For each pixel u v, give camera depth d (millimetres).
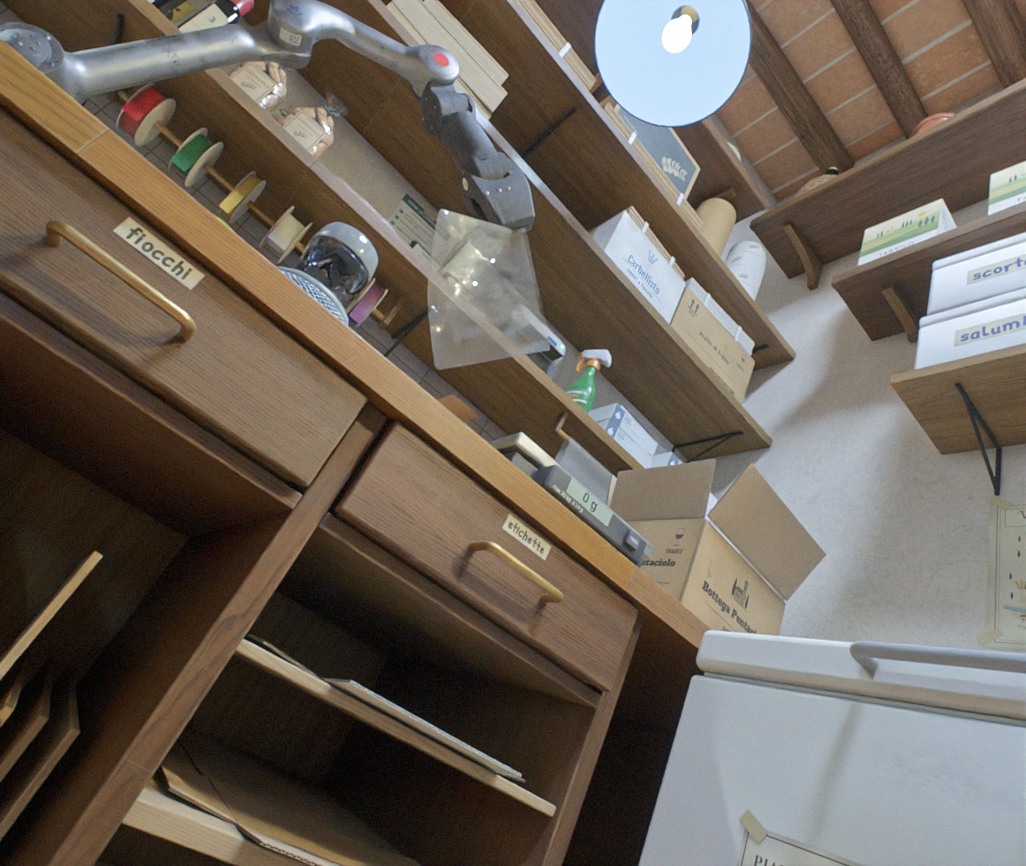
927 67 2102
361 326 1404
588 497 829
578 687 785
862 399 1663
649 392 1832
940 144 1724
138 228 554
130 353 534
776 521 1108
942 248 1470
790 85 2265
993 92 2074
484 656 829
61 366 542
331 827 798
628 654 845
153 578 1081
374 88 1375
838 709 629
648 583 849
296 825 700
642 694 1258
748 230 2521
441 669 1123
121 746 524
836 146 2380
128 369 542
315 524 623
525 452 828
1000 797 496
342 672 1245
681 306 1710
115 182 541
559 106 1613
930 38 2037
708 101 1409
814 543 1161
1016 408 1207
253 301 607
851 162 2428
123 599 1050
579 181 1772
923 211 1689
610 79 1447
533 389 1385
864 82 2212
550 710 857
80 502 1038
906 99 2143
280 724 1161
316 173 1119
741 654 745
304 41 897
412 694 1146
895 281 1590
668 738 1414
